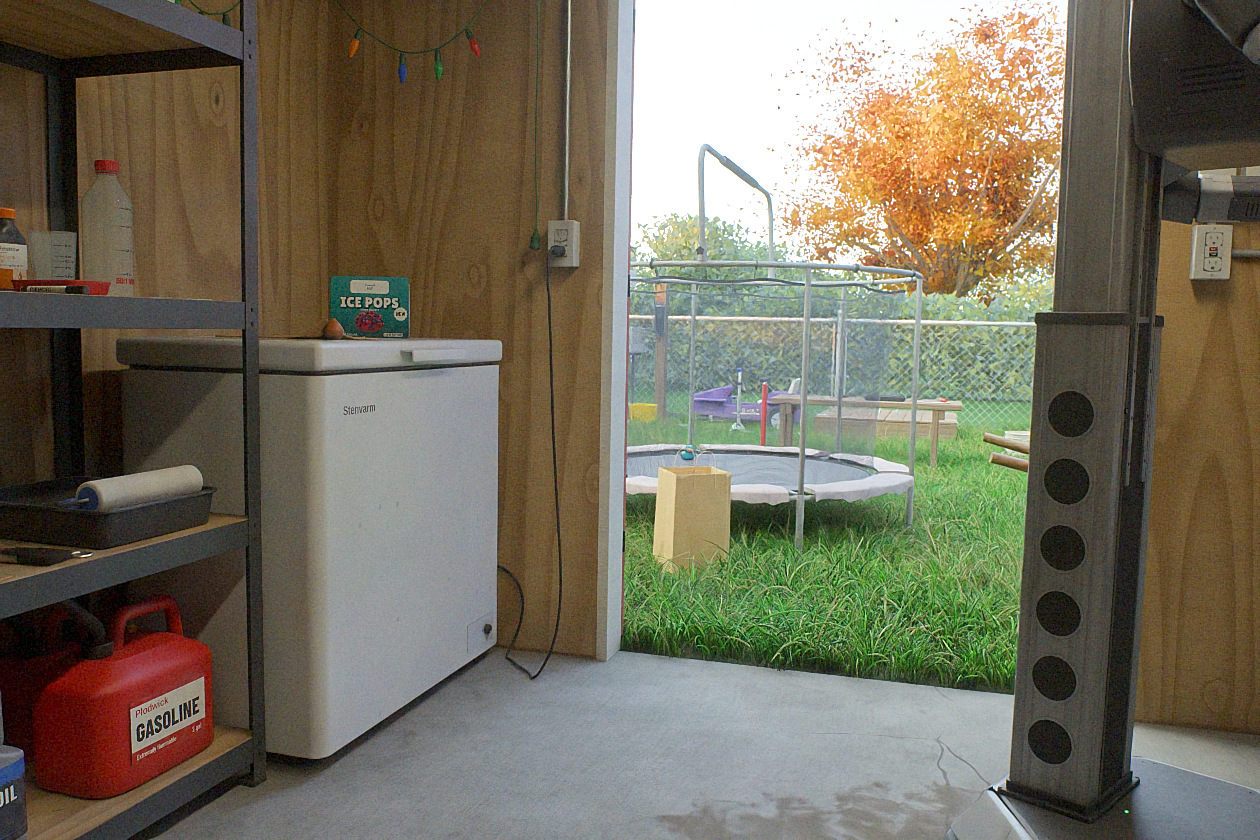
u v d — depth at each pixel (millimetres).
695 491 3465
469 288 2745
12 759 1468
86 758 1634
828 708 2409
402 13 2736
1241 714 2279
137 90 2162
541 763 2071
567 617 2741
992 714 2387
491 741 2175
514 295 2708
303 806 1858
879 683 2588
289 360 1902
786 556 3692
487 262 2723
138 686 1682
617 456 2725
